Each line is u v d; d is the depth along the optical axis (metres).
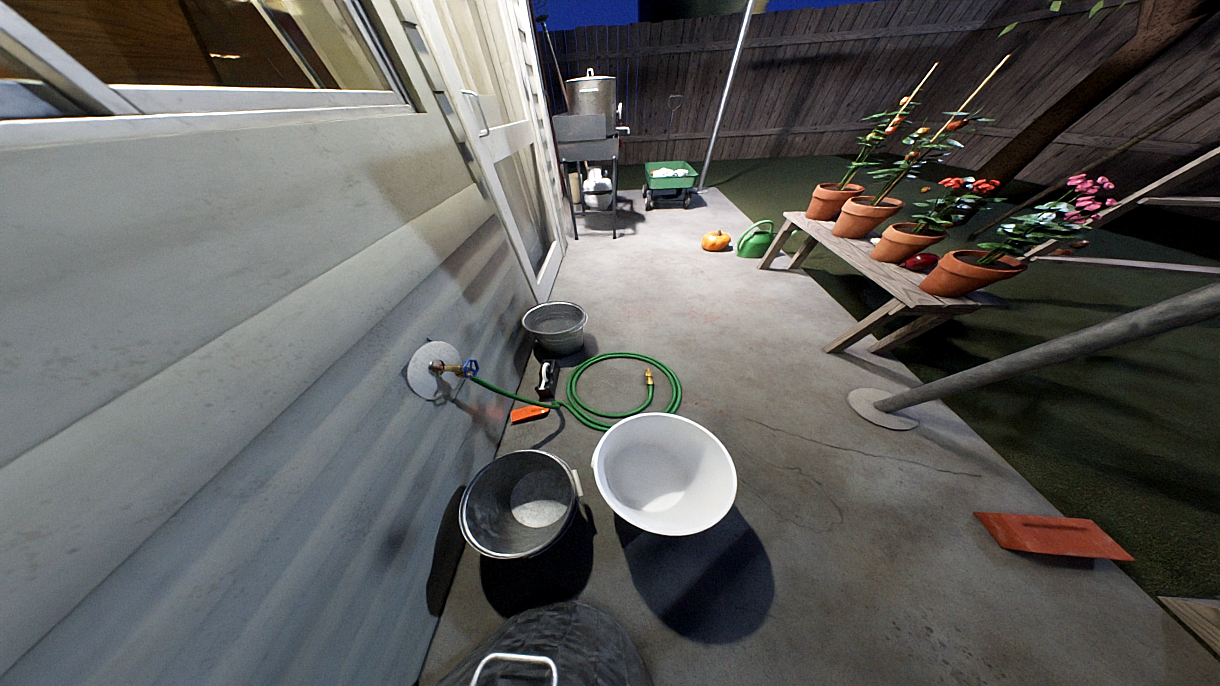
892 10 3.241
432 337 0.593
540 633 0.449
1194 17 1.269
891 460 0.837
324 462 0.369
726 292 1.573
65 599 0.196
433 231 0.591
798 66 3.687
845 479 0.803
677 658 0.565
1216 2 1.221
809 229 1.278
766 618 0.602
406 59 0.522
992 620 0.583
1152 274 1.578
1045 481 0.777
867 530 0.710
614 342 1.301
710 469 0.641
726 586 0.643
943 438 0.879
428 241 0.575
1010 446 0.854
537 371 1.186
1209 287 0.422
